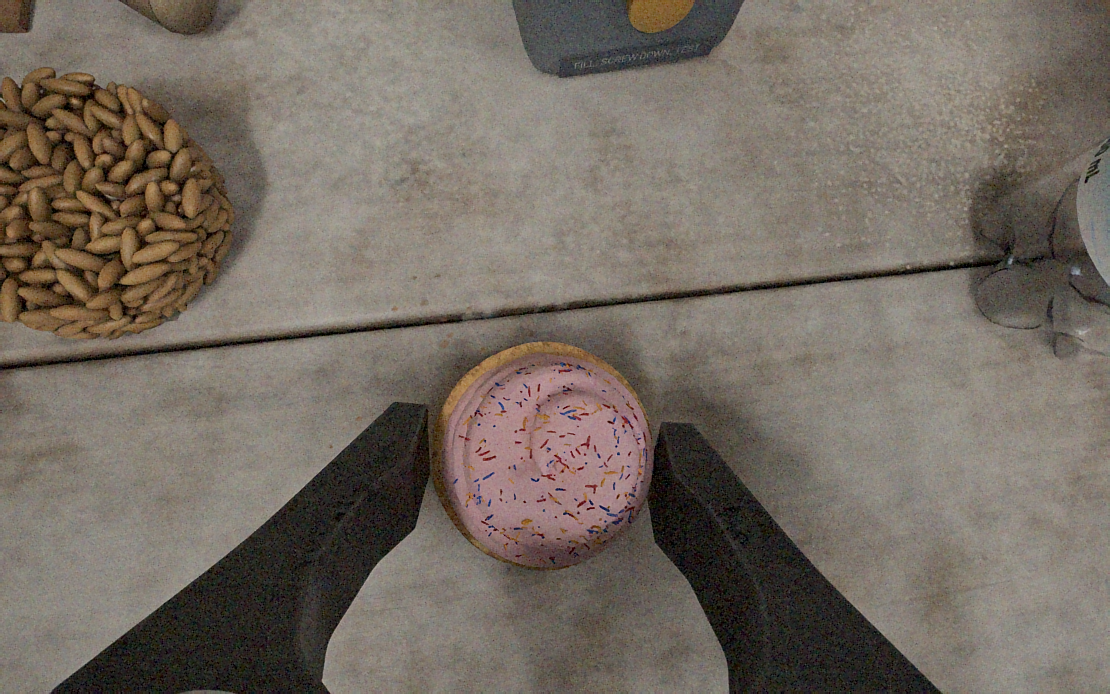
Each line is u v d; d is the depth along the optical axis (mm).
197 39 209
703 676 177
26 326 165
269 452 180
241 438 180
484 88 214
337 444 182
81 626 165
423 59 214
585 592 179
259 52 210
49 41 204
